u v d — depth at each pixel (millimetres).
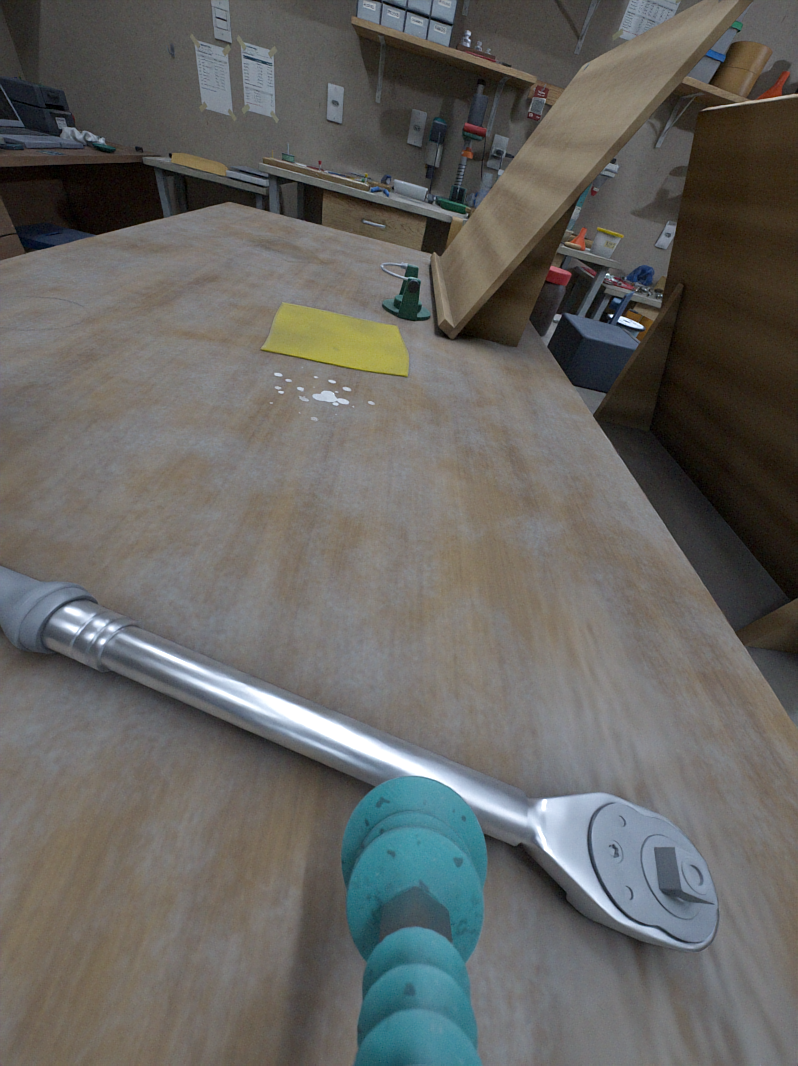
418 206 1526
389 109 1733
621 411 510
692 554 349
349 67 1643
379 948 53
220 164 1782
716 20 275
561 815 113
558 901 112
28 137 1343
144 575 157
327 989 91
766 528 345
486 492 249
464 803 81
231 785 115
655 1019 99
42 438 200
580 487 277
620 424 524
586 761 142
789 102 251
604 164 330
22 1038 78
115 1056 79
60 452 195
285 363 317
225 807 111
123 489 187
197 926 94
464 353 425
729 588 326
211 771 117
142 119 1784
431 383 350
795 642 274
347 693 141
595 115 393
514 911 108
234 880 101
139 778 112
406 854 67
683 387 436
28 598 118
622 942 108
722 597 315
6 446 191
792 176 260
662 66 314
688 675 180
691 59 284
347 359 346
